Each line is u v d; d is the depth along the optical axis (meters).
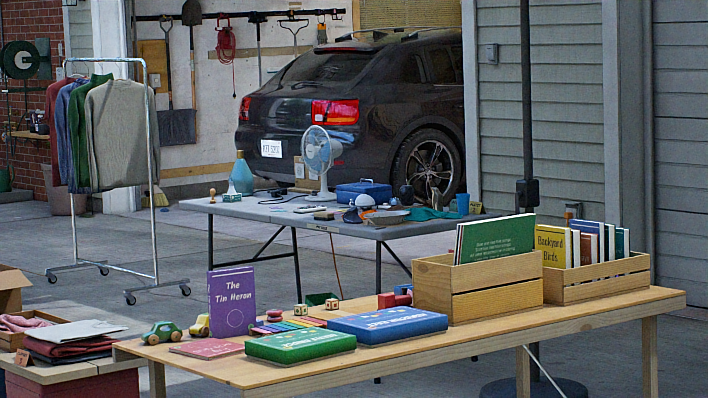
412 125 12.400
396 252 10.664
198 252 11.016
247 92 14.744
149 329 8.333
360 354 4.298
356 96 12.242
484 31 9.177
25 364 5.653
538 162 8.922
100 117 9.173
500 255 4.728
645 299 4.936
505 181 9.167
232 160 14.699
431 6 16.162
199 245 11.348
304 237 11.550
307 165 7.962
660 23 8.339
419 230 6.806
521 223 4.749
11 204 14.408
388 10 15.802
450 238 11.219
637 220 8.476
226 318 4.580
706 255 8.248
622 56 8.295
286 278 9.782
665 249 8.482
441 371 7.110
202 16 14.342
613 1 8.251
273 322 4.793
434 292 4.676
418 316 4.531
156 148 9.421
